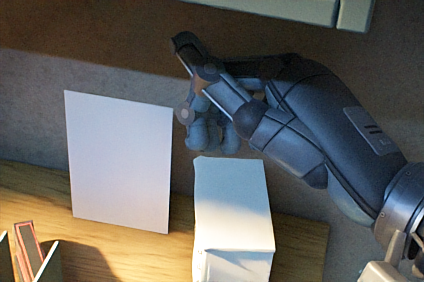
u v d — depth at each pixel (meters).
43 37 0.593
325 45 0.554
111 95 0.619
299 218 0.663
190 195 0.676
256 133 0.464
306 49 0.559
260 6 0.255
